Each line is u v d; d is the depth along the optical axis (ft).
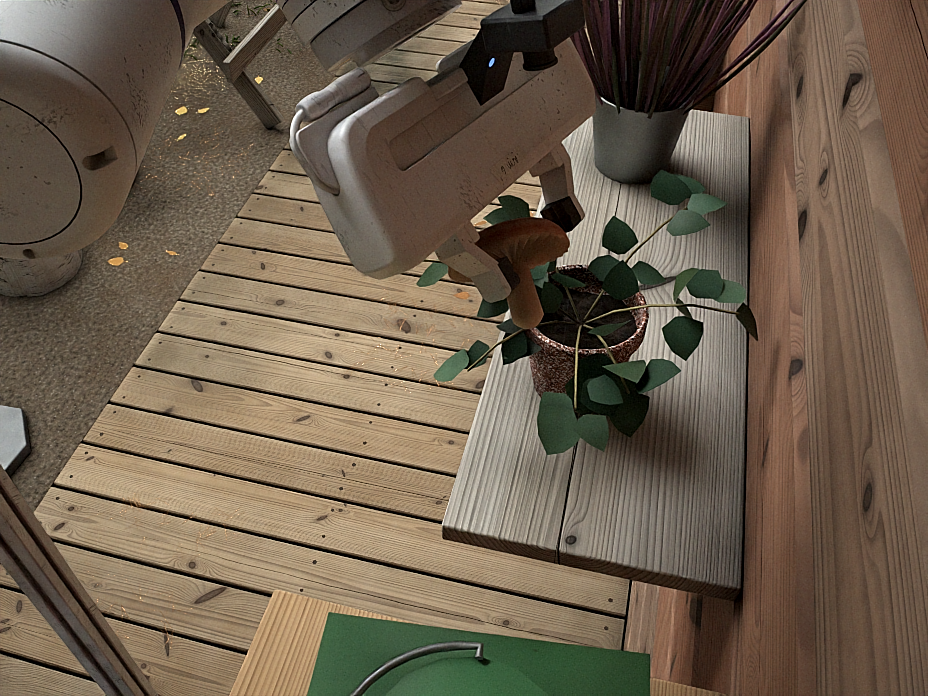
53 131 0.987
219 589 5.363
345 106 1.299
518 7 1.241
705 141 3.508
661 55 2.716
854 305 1.587
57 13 1.025
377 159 1.265
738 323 2.765
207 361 6.723
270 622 2.114
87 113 0.992
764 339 2.436
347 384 6.564
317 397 6.472
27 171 1.026
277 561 5.504
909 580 1.096
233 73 8.414
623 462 2.380
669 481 2.336
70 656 5.040
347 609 2.141
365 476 5.974
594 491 2.313
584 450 2.409
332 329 6.976
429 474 5.988
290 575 5.436
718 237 3.072
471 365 2.217
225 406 6.406
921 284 1.252
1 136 0.988
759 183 3.057
